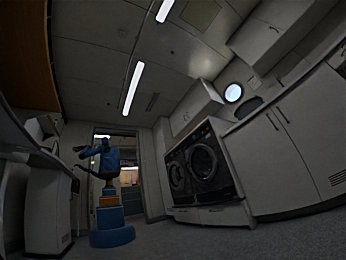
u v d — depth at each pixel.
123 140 3.187
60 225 0.634
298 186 0.542
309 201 0.460
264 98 1.313
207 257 0.515
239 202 0.810
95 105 1.888
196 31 1.291
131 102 2.087
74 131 1.886
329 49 0.392
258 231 0.615
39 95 0.381
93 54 1.190
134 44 1.210
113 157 1.451
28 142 0.304
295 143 0.607
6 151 0.253
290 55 1.018
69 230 0.795
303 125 0.574
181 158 1.599
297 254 0.247
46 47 0.255
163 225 1.513
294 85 0.629
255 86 1.420
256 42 1.089
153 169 2.391
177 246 0.758
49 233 0.504
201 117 2.019
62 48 0.963
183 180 1.455
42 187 0.672
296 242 0.321
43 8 0.155
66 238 0.667
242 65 1.605
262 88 1.339
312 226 0.350
